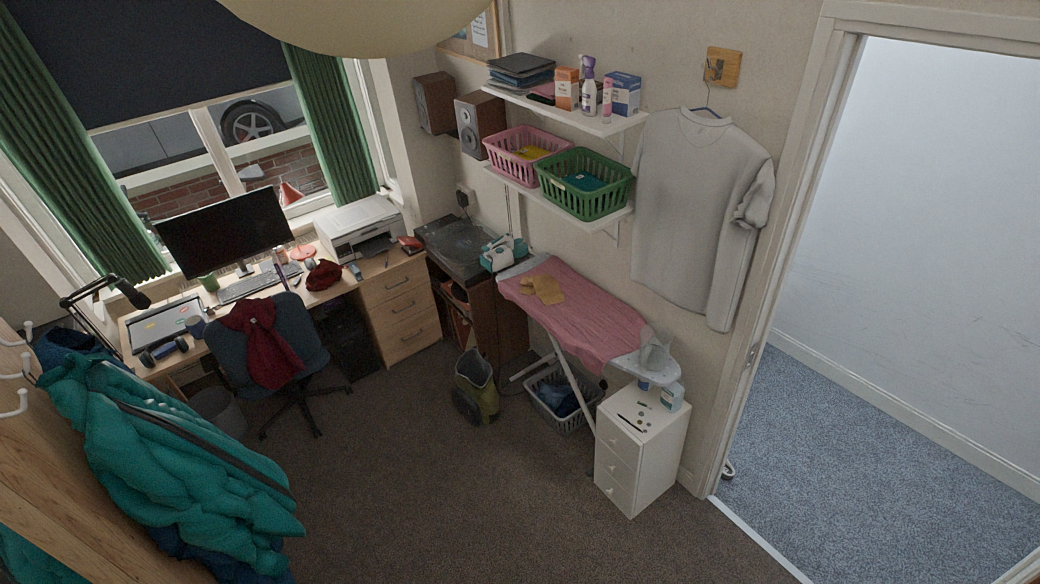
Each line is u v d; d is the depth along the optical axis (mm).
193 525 1057
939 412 2466
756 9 1250
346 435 2845
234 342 2251
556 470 2576
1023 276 1973
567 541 2299
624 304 2187
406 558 2297
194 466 1029
